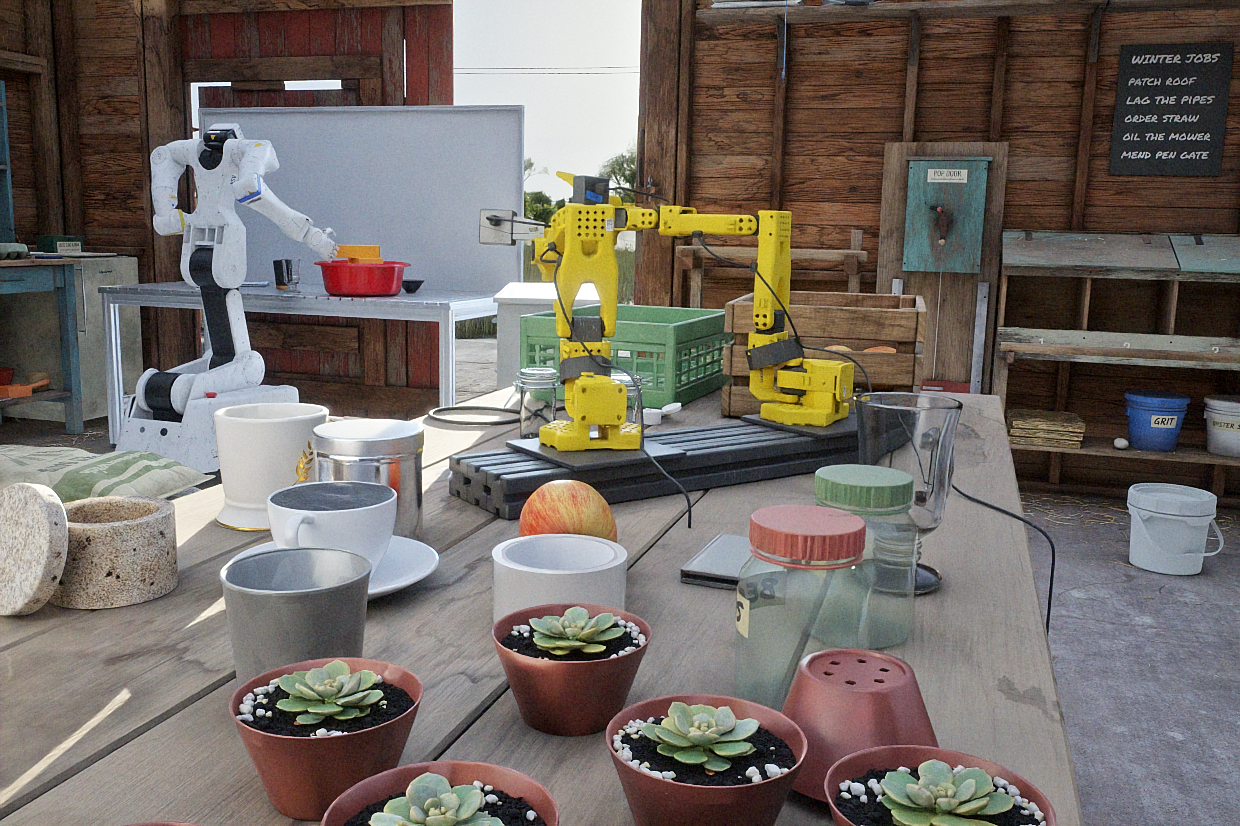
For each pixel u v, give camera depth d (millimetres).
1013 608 810
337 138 5211
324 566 649
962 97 4493
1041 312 4419
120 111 5732
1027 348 3964
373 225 5225
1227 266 3894
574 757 568
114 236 5868
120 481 2920
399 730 503
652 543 964
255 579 633
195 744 572
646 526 1008
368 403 5595
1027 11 4206
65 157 5772
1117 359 4051
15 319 5373
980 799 426
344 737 480
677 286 4881
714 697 529
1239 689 2593
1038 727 615
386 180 5168
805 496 1137
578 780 545
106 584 763
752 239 4839
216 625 739
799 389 1321
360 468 888
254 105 5557
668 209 1363
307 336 5643
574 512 815
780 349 1317
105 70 5722
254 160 3995
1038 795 444
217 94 5611
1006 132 4463
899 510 717
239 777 539
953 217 4358
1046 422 4193
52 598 770
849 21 4578
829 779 453
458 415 1565
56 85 5828
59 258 5113
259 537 947
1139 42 4267
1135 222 4370
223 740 577
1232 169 4238
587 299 3188
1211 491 4361
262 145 4118
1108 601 3197
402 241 5192
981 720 622
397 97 5313
